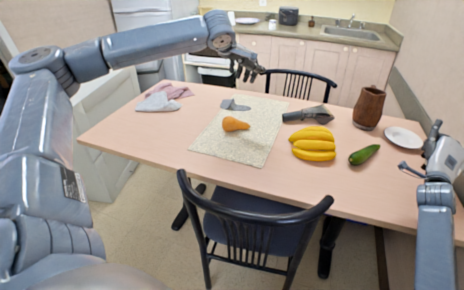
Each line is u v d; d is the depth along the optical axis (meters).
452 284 0.446
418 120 1.114
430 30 1.166
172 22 0.557
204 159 0.874
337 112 1.162
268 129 1.025
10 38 1.503
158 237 1.409
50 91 0.393
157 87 1.297
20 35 1.560
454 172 0.611
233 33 0.583
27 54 0.470
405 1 1.638
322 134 0.851
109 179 1.555
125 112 1.167
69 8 1.836
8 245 0.188
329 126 1.056
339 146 0.936
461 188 0.713
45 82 0.406
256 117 1.106
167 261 1.286
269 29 1.903
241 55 0.637
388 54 1.669
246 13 2.400
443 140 0.643
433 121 0.992
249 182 0.781
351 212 0.676
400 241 1.067
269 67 2.074
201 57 2.254
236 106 1.186
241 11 2.404
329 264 1.224
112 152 0.928
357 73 1.834
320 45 1.815
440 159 0.619
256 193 0.762
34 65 0.439
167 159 0.873
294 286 1.174
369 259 1.276
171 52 0.584
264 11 2.344
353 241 1.375
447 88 0.923
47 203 0.245
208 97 1.287
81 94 1.285
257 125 1.051
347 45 1.742
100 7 2.110
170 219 1.519
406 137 0.969
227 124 0.963
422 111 1.086
